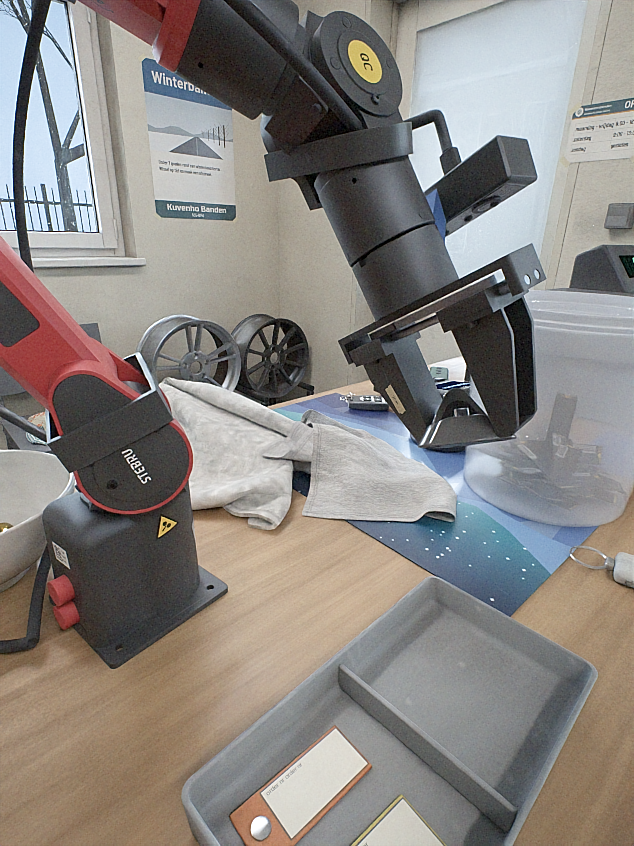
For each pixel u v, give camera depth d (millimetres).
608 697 271
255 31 227
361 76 249
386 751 235
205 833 183
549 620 324
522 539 409
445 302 267
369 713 254
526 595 344
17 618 314
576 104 1408
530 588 352
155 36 234
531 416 280
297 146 273
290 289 2595
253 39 228
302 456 480
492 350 257
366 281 283
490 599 340
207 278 2355
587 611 333
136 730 246
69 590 284
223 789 215
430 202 303
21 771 226
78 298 1987
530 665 284
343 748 234
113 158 2033
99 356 265
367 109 250
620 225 1364
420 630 308
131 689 268
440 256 271
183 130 2072
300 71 223
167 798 217
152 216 2091
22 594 335
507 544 402
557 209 1657
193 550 328
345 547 395
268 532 412
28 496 395
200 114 2101
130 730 246
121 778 224
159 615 312
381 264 270
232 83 241
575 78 1528
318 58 241
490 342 256
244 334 2349
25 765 228
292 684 273
